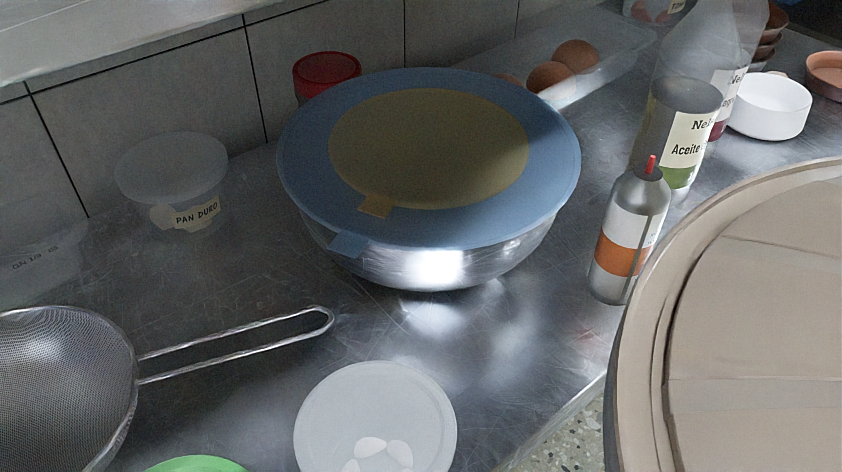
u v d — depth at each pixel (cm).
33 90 66.5
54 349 61.4
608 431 28.7
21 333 56.7
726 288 31.7
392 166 62.0
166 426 55.6
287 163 62.7
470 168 61.8
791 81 89.7
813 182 38.9
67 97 69.0
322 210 57.7
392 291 67.0
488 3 103.9
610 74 99.9
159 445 54.3
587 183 80.2
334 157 62.5
